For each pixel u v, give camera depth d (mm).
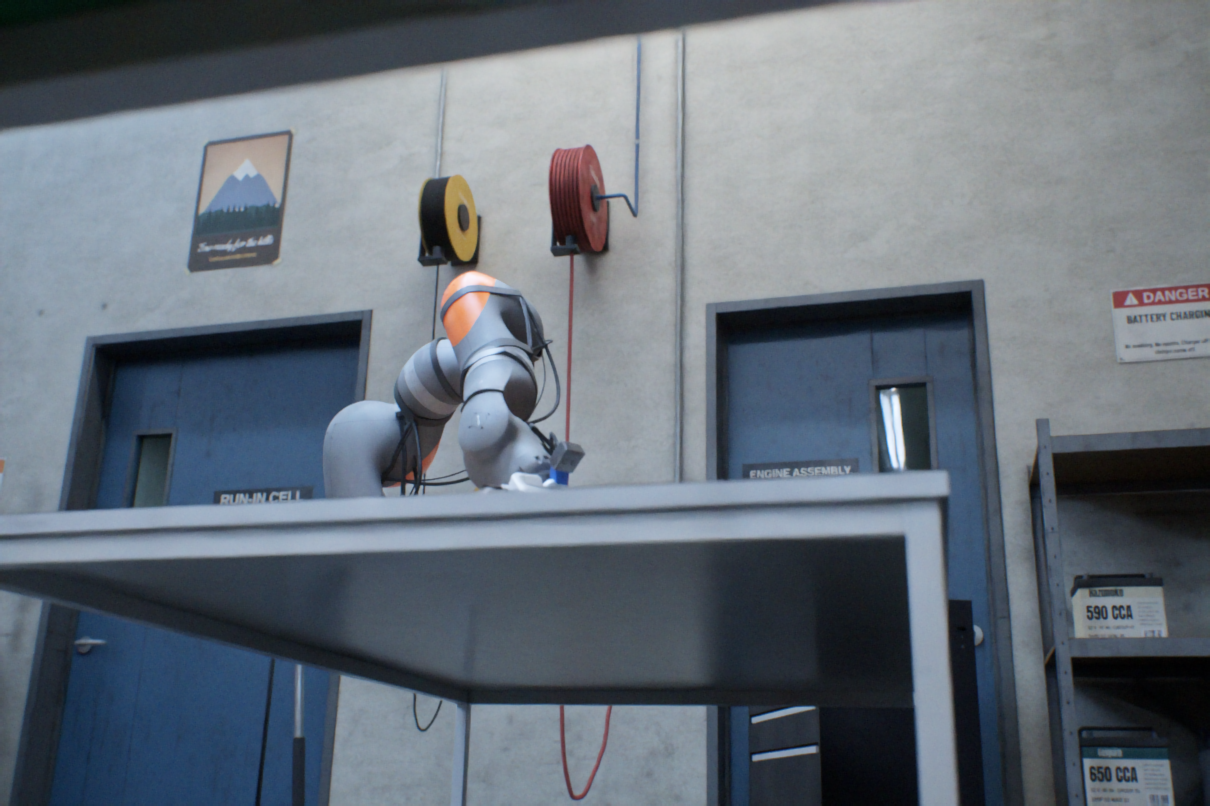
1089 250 4077
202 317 5059
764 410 4397
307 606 1921
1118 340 3957
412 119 5059
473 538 1297
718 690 2985
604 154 4738
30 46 773
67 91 769
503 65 5009
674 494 1238
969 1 4486
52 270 5377
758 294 4373
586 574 1595
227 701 4661
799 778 3246
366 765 4257
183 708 4706
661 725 4006
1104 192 4122
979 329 4095
